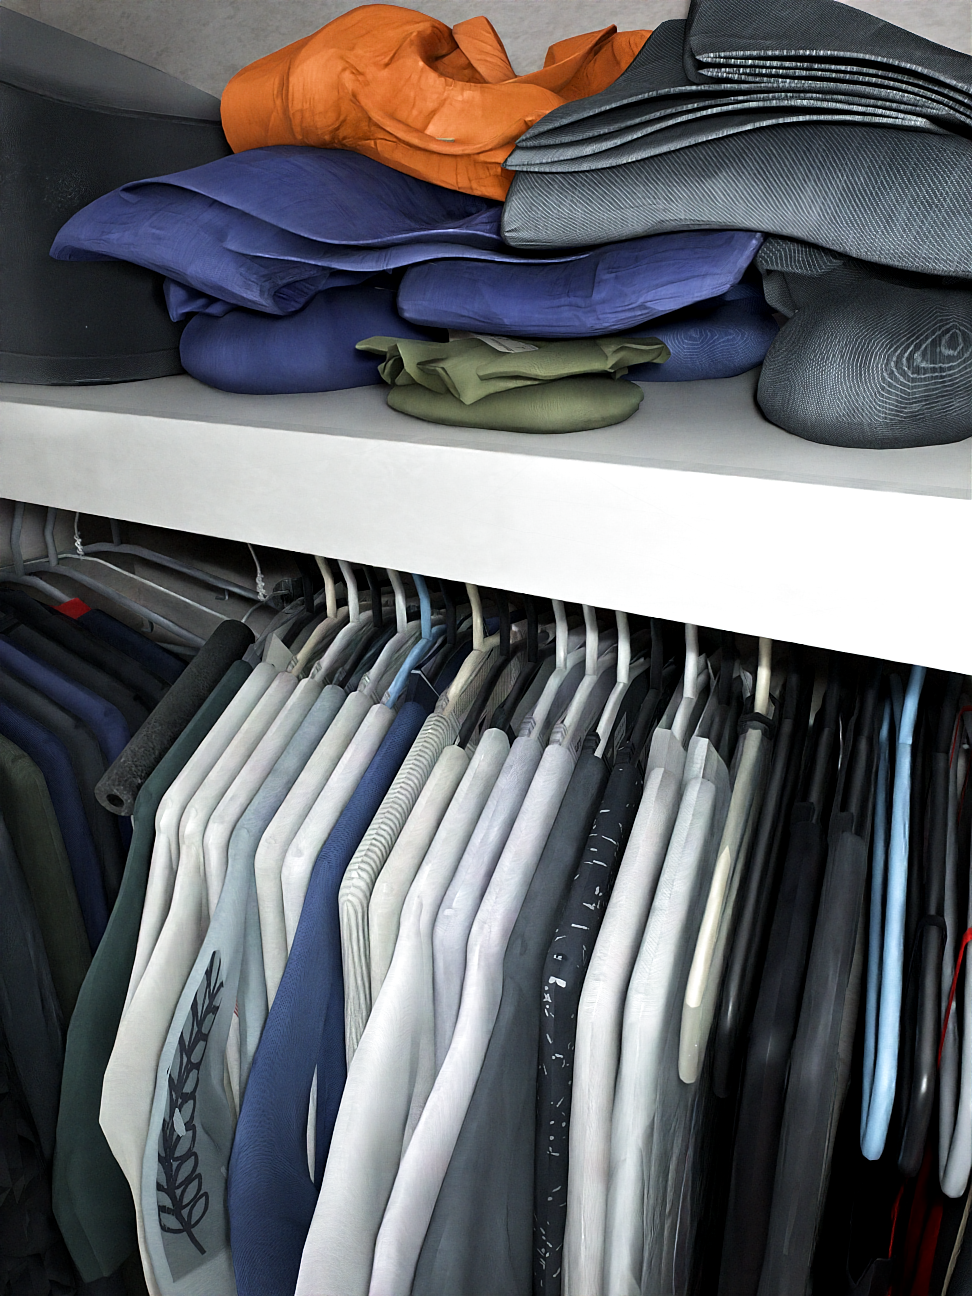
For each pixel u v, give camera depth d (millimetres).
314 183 543
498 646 781
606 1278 511
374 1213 513
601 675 734
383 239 499
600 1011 453
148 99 675
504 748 609
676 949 471
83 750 710
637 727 600
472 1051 479
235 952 575
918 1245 590
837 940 454
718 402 557
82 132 629
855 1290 496
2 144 626
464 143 562
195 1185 581
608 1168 484
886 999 435
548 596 447
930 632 362
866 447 426
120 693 755
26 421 609
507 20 825
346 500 491
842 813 522
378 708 651
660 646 620
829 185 364
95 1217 641
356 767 611
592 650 649
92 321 660
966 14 661
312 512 507
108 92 648
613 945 471
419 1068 537
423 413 500
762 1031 424
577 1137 475
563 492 424
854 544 366
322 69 544
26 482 631
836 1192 736
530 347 499
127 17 1035
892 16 683
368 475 478
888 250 363
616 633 814
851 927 462
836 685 567
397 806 575
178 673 798
